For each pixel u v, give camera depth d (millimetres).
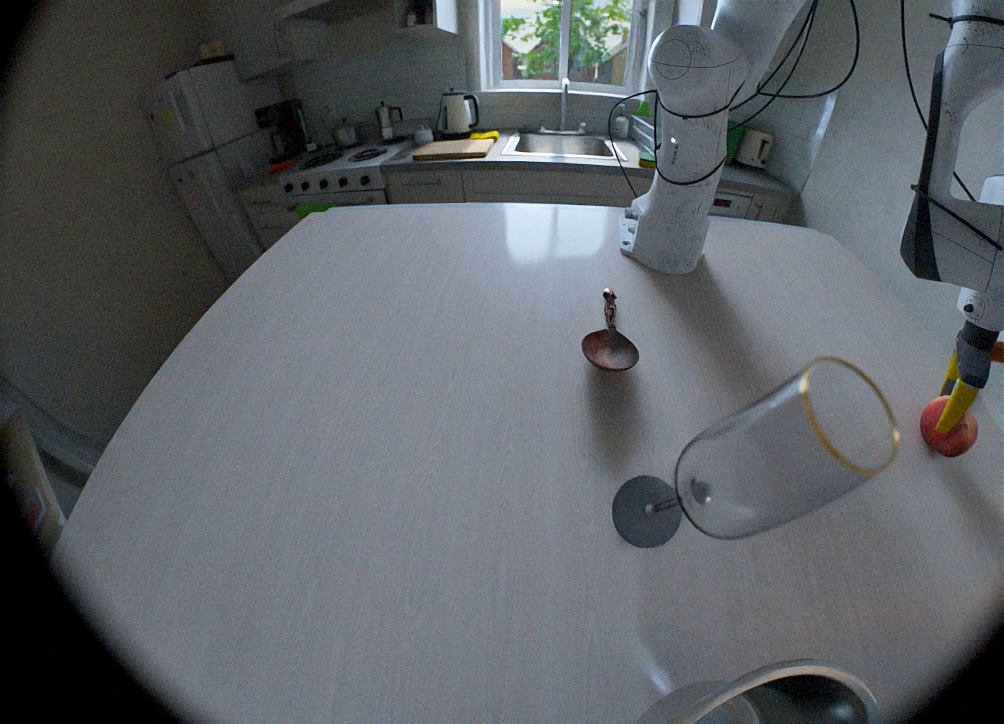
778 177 1091
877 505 146
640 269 488
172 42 612
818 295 440
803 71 818
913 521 111
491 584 152
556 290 439
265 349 305
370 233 561
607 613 134
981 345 116
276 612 88
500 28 1228
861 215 661
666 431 264
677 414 279
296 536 147
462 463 236
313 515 168
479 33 1127
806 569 126
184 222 1015
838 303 420
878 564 98
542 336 368
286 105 1064
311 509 172
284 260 475
